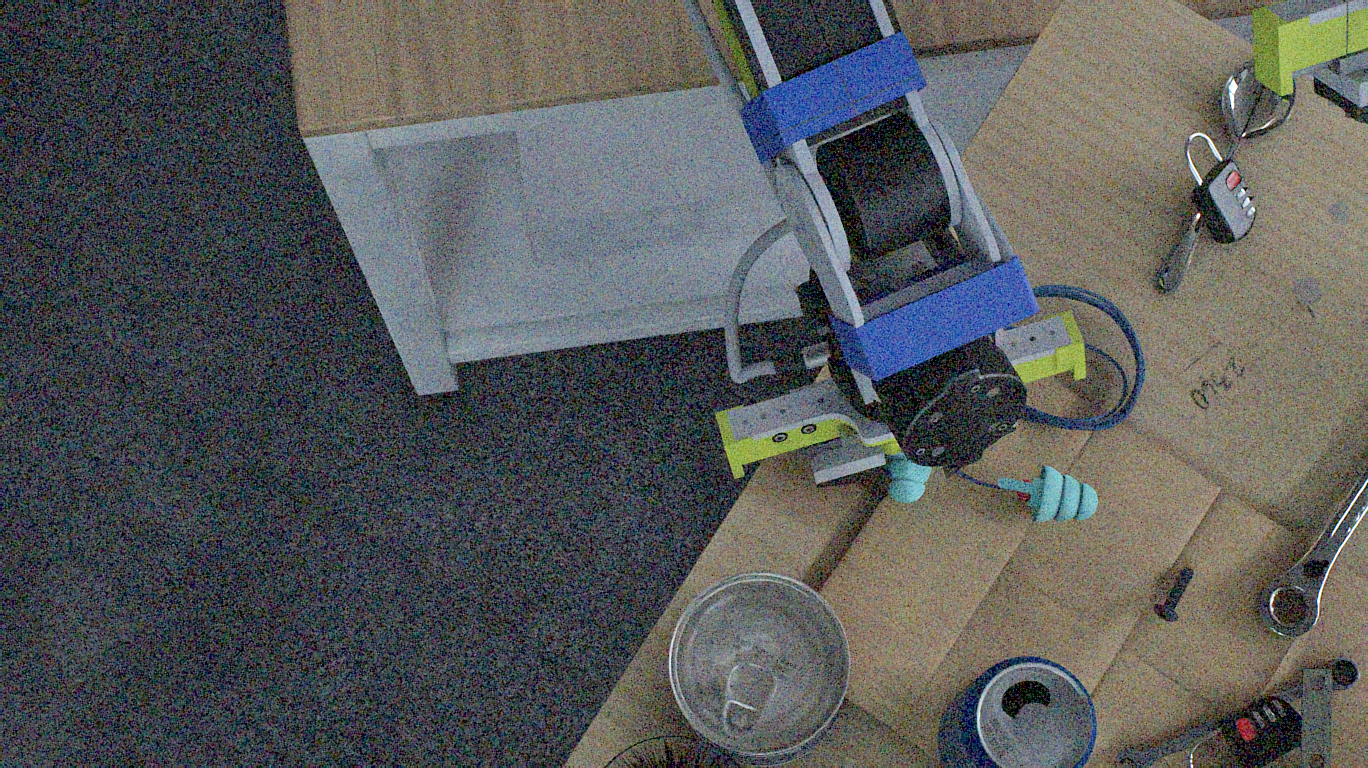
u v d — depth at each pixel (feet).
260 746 6.111
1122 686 3.701
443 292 5.957
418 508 6.294
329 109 4.270
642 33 4.315
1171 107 4.001
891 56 3.022
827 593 3.742
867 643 3.719
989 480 3.796
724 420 3.514
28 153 6.583
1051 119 3.994
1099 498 3.788
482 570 6.246
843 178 3.018
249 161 6.578
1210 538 3.770
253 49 6.676
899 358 3.034
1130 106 4.002
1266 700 3.632
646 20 4.322
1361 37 2.940
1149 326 3.889
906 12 4.328
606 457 6.336
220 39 6.684
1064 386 3.859
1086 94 4.008
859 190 3.006
